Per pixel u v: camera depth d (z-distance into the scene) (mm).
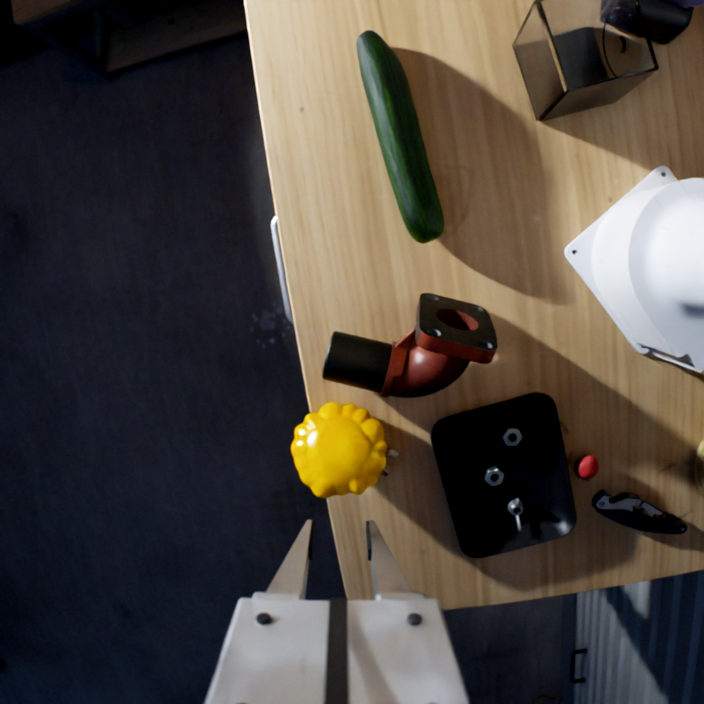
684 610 714
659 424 407
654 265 312
